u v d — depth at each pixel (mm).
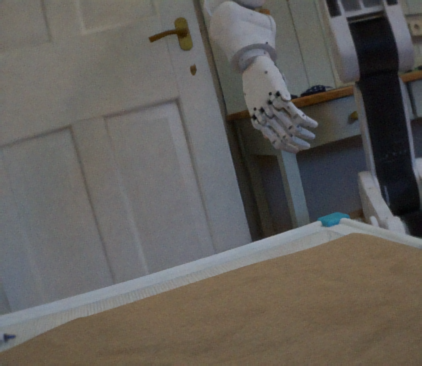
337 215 680
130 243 1587
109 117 1553
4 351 457
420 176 1306
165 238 1614
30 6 1467
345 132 1592
